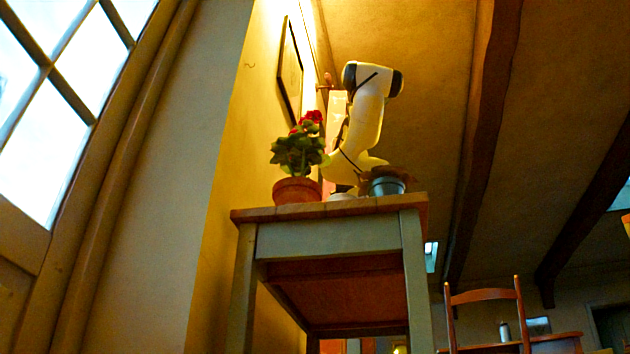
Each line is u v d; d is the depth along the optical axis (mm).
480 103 3015
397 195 973
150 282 855
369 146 1373
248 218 1018
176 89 1253
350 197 1047
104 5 1067
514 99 3286
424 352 772
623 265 6201
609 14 2559
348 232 975
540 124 3526
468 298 1840
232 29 1405
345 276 1073
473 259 5896
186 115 1166
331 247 959
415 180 1105
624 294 5950
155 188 1017
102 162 997
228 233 1057
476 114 3131
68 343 747
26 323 687
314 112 1332
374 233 961
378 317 1432
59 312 781
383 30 2782
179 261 875
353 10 2655
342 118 2662
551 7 2560
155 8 1330
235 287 930
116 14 1100
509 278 6488
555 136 3655
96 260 880
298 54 2214
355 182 1427
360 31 2792
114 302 838
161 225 943
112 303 837
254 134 1366
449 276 5909
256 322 1181
